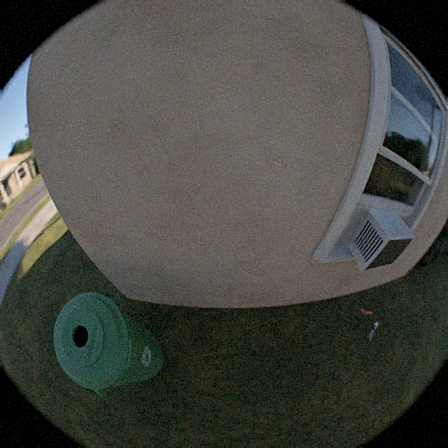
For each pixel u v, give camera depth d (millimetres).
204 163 482
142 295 1248
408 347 526
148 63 242
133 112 349
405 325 777
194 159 472
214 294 1133
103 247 794
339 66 202
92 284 1419
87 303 606
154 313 1279
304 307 1309
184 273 931
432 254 896
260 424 512
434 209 473
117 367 415
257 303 1272
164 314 1281
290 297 1212
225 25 165
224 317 1286
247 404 681
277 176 505
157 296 1228
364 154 381
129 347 512
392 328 848
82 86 230
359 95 252
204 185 537
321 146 414
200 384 825
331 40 133
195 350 1051
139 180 517
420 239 737
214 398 732
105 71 222
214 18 143
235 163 481
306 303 1338
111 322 561
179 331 1171
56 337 391
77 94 245
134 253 815
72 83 202
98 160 444
